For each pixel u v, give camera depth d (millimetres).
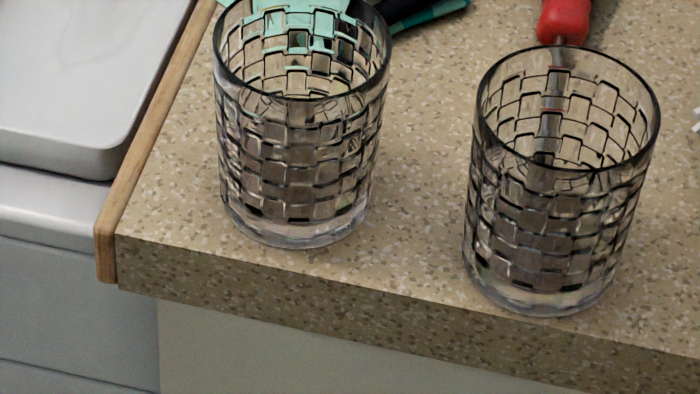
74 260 879
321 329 806
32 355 947
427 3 891
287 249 791
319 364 829
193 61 875
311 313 800
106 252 804
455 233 803
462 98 866
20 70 933
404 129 849
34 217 866
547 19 879
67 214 866
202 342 838
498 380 805
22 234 874
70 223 863
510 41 898
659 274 791
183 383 866
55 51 945
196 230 796
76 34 955
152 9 973
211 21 897
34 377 961
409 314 784
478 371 804
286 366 836
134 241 793
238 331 826
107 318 907
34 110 912
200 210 805
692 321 773
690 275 792
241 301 806
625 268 793
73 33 956
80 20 963
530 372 792
